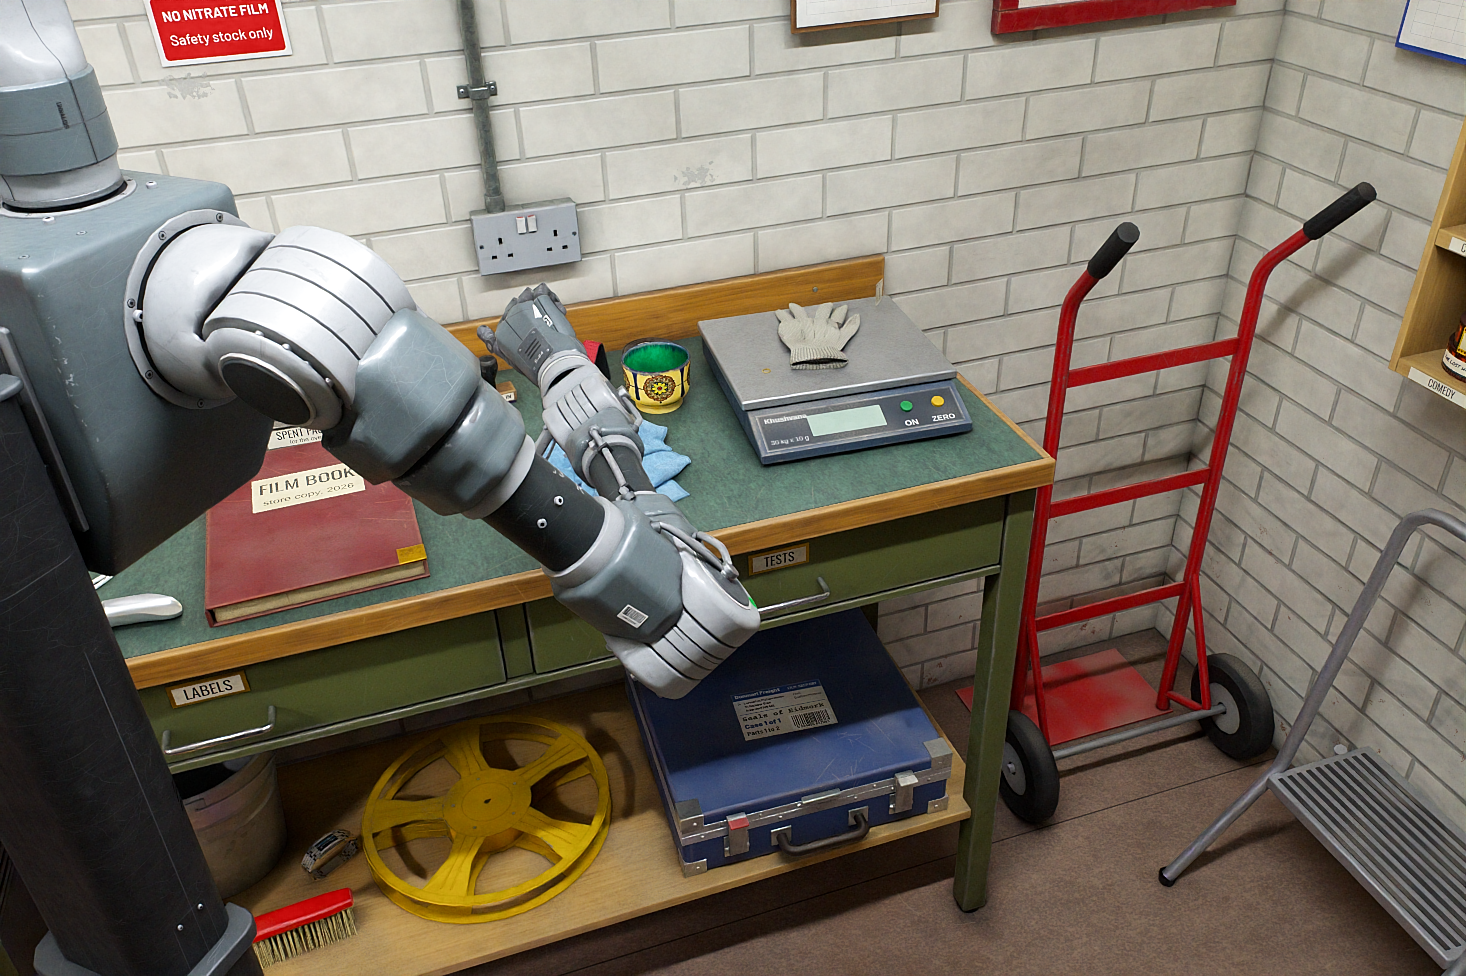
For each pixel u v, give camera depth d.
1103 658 2.488
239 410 0.799
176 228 0.718
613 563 0.810
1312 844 2.073
